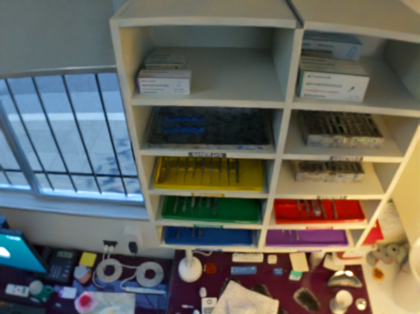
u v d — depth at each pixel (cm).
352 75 60.6
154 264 158.3
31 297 140.8
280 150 72.8
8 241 116.7
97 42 81.5
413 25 55.7
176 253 147.0
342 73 61.1
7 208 142.3
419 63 63.8
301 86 63.6
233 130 80.1
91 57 84.6
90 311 137.9
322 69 62.2
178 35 83.4
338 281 132.8
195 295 131.0
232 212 96.3
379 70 76.5
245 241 103.7
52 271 148.9
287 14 54.8
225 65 76.5
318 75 61.5
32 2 73.4
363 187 83.9
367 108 63.4
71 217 145.1
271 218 94.5
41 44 81.9
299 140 77.1
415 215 99.2
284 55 64.3
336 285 131.4
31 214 147.0
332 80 61.9
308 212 94.4
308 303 125.3
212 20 53.7
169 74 65.4
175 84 64.9
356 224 91.4
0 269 151.2
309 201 98.7
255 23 53.5
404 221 106.5
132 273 154.4
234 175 88.1
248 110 86.7
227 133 79.3
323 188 84.1
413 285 112.3
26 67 87.0
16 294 140.0
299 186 84.9
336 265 138.4
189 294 131.4
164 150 74.9
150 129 78.1
